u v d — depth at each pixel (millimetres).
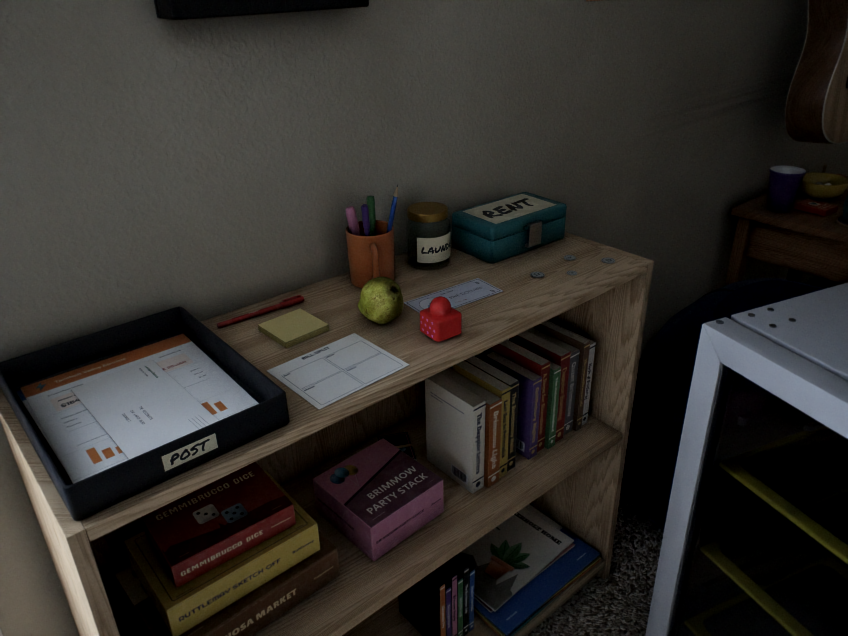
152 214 960
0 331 887
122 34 860
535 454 1344
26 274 883
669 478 1613
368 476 1183
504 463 1282
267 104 1015
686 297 2135
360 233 1177
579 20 1389
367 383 897
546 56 1363
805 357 838
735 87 1882
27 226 865
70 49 830
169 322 1010
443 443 1275
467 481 1253
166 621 928
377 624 1433
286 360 956
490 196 1397
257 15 961
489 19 1235
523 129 1392
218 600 952
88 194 898
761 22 1851
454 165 1302
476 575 1502
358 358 954
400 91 1162
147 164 933
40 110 831
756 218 2020
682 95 1727
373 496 1139
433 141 1247
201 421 818
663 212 1866
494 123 1333
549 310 1075
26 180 847
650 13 1530
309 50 1029
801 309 938
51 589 1061
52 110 839
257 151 1030
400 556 1127
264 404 788
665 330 1734
